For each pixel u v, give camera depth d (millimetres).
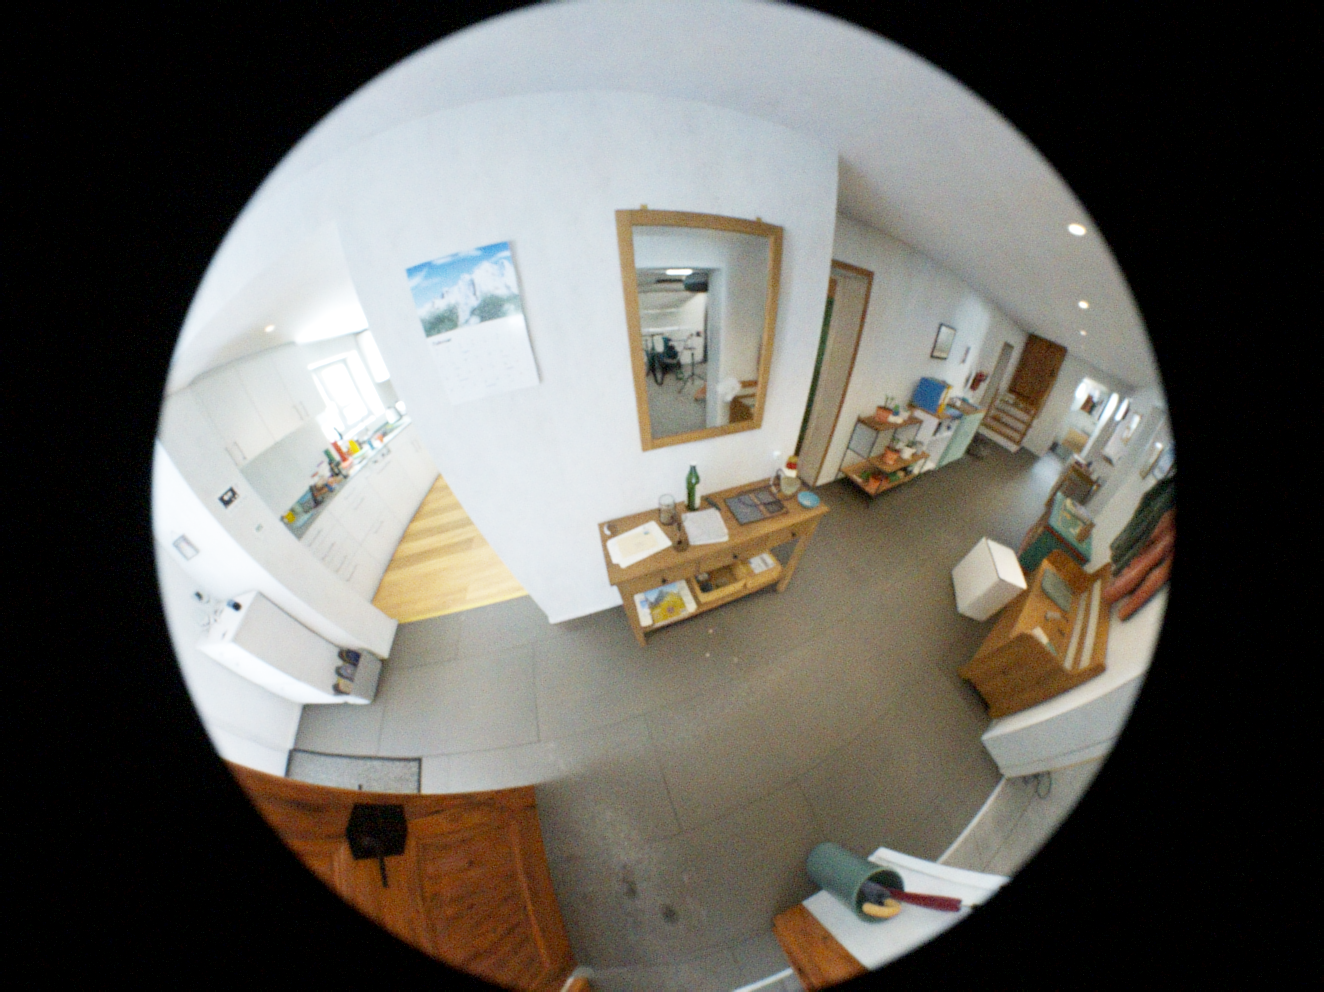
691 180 501
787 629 1480
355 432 2162
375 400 2576
